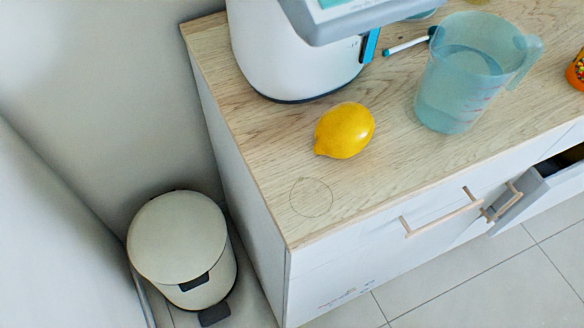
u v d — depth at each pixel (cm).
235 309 134.4
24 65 71.9
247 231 111.2
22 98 76.9
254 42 58.1
